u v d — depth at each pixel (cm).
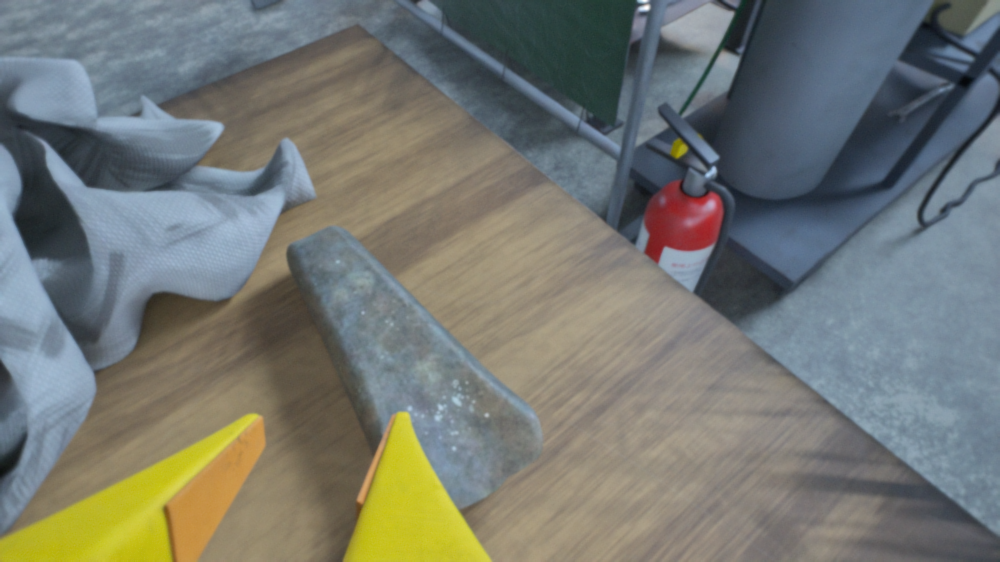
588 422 23.2
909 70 144.3
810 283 125.6
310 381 24.9
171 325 27.1
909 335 116.7
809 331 118.3
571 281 27.6
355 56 40.8
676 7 159.5
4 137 29.8
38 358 19.6
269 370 25.4
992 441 103.0
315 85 38.8
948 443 103.1
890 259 128.7
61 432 19.8
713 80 173.0
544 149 157.2
